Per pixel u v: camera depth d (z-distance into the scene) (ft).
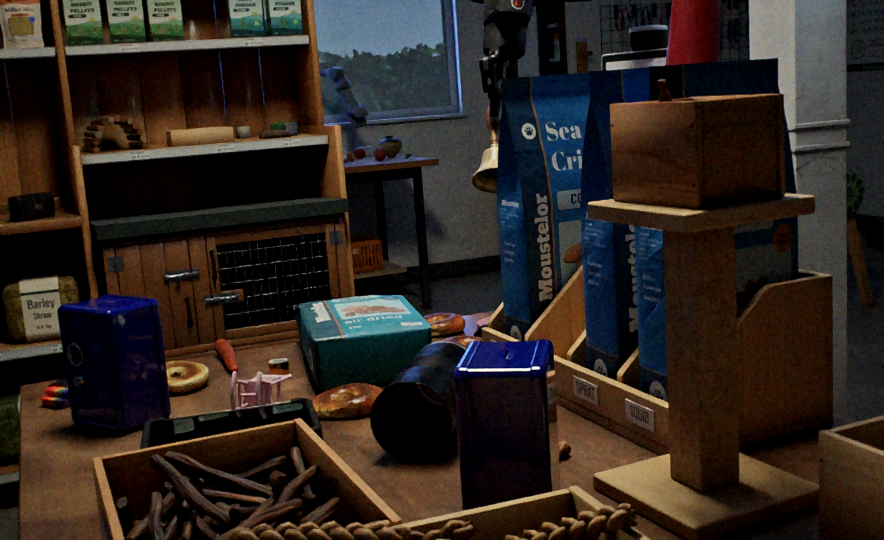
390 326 5.158
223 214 10.374
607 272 4.281
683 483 3.515
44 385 5.612
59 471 4.239
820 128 7.944
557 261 5.029
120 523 2.933
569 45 21.080
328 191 11.572
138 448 4.458
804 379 4.067
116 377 4.589
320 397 4.763
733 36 22.002
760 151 3.206
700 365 3.354
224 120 12.115
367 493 2.801
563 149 5.017
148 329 4.724
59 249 11.606
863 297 15.788
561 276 5.045
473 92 20.409
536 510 2.526
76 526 3.661
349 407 4.641
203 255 10.450
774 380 4.004
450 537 2.299
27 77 11.243
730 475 3.473
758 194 3.223
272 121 12.333
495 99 5.781
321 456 3.192
